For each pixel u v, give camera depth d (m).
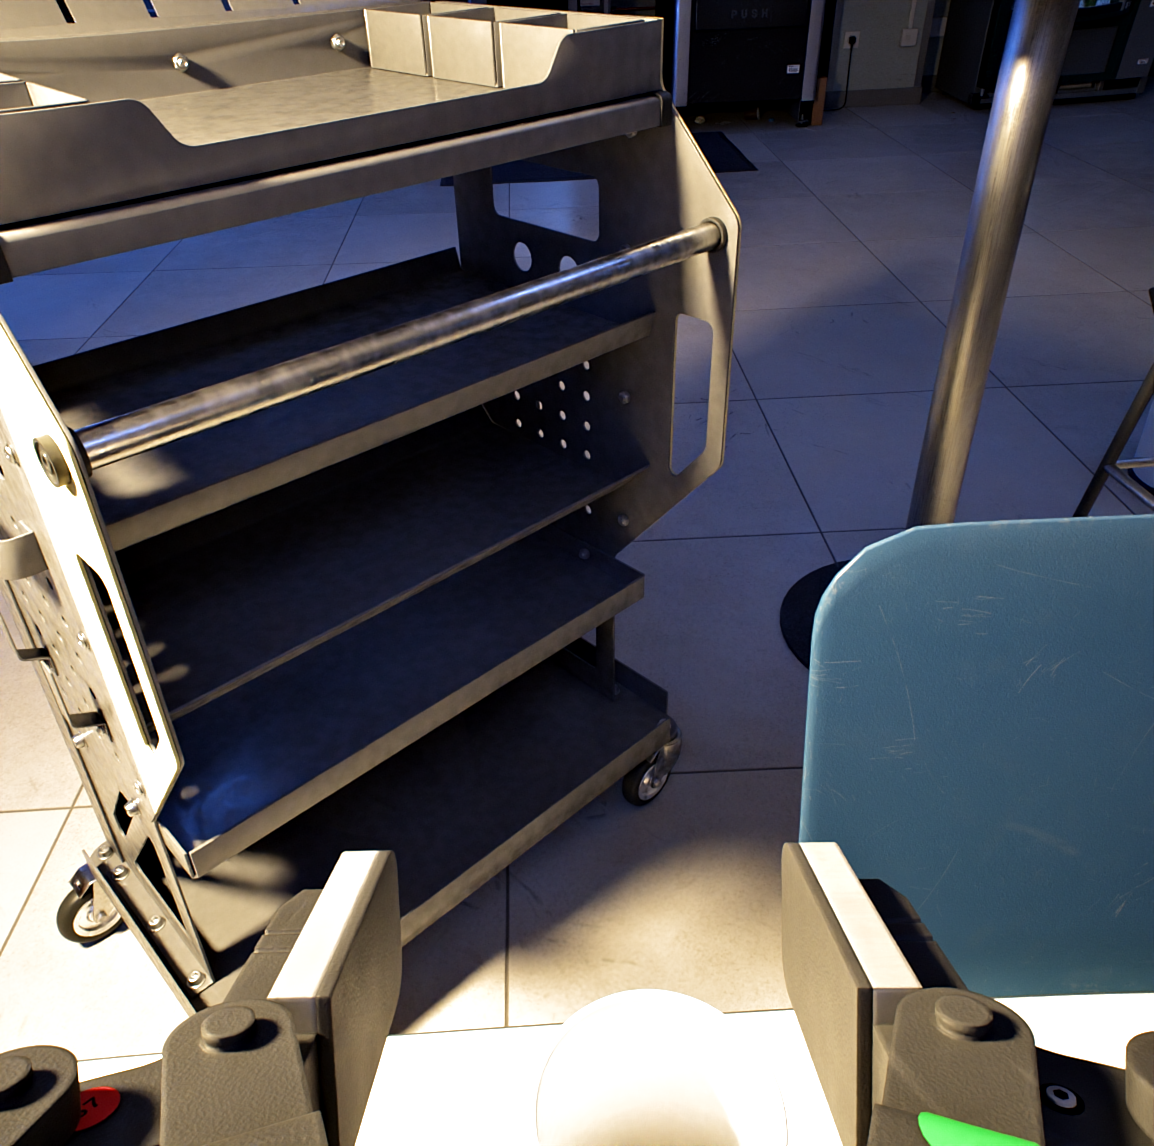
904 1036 0.093
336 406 0.978
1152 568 0.604
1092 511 2.120
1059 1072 0.096
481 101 0.831
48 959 1.299
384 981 0.131
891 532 2.075
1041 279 3.320
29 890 1.390
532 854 1.410
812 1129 0.382
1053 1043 0.408
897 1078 0.088
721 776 1.522
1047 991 0.721
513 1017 1.211
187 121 0.883
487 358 1.069
